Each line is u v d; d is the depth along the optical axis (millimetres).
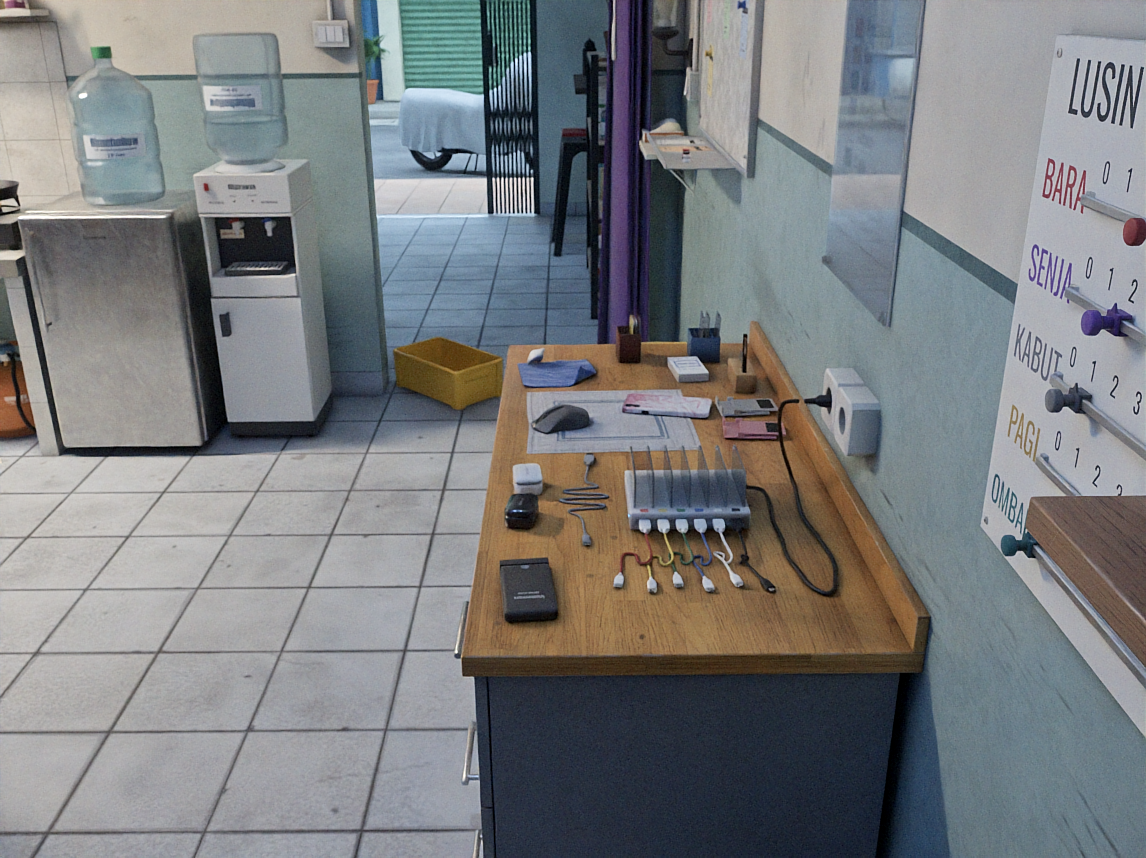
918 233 1268
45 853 1976
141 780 2158
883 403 1415
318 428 3836
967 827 1127
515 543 1512
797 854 1397
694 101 3440
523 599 1343
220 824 2042
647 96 3647
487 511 1606
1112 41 791
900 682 1352
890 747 1397
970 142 1102
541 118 7299
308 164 3721
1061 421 878
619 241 3810
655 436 1868
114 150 3406
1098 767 846
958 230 1138
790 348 2000
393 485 3445
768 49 2187
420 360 4140
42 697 2417
